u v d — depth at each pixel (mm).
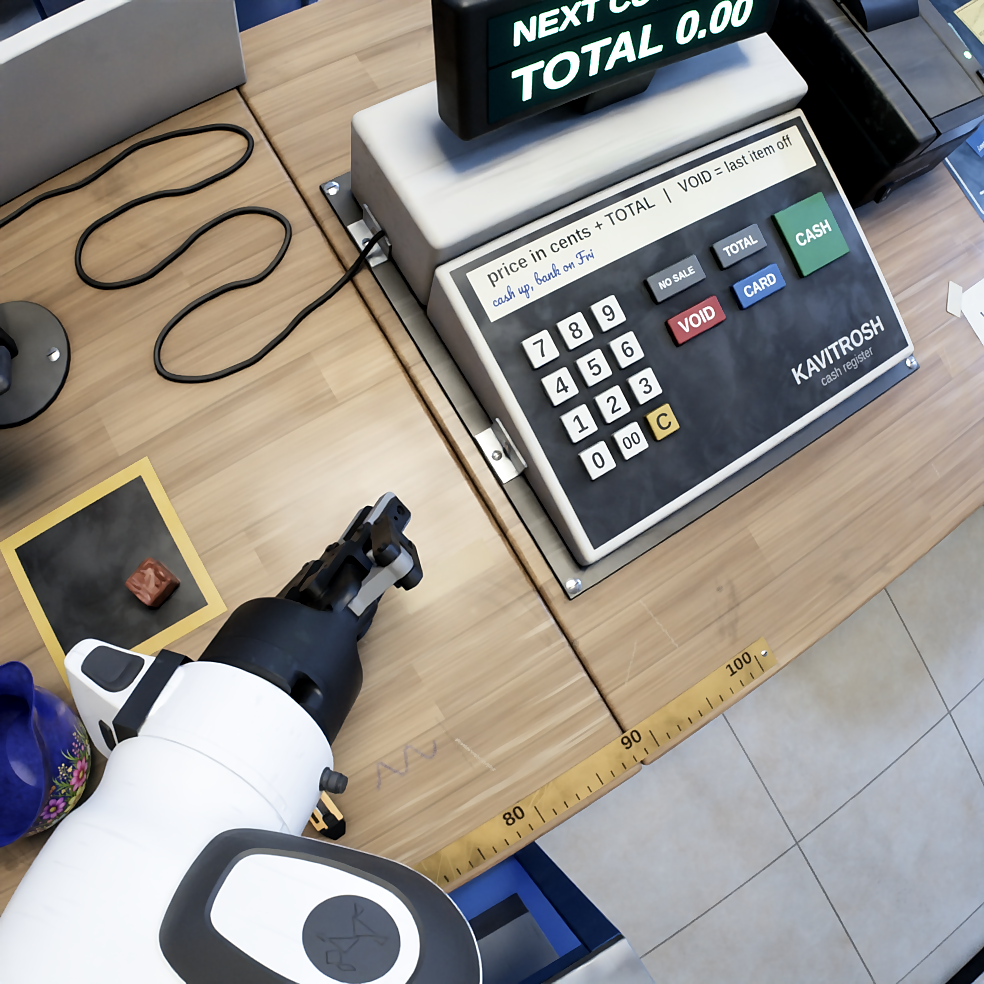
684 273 581
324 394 602
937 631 1628
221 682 336
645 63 510
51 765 433
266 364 600
